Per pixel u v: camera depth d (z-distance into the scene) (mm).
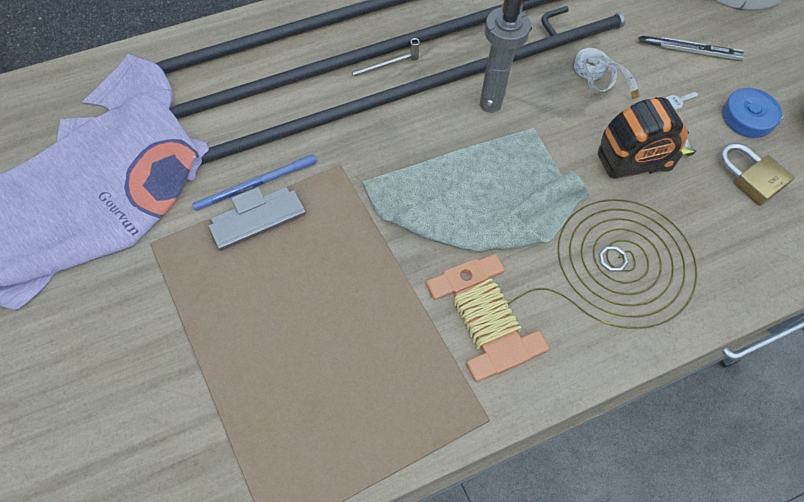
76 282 655
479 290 647
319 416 596
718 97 788
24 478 568
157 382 610
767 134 759
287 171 713
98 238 655
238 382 609
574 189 680
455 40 821
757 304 663
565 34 807
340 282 659
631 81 775
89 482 568
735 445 1472
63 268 651
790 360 1569
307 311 644
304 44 811
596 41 826
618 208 712
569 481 1427
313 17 811
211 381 609
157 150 704
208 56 784
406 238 688
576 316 652
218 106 763
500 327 629
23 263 635
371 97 754
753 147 755
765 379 1545
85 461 576
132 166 703
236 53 802
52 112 753
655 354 635
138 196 690
